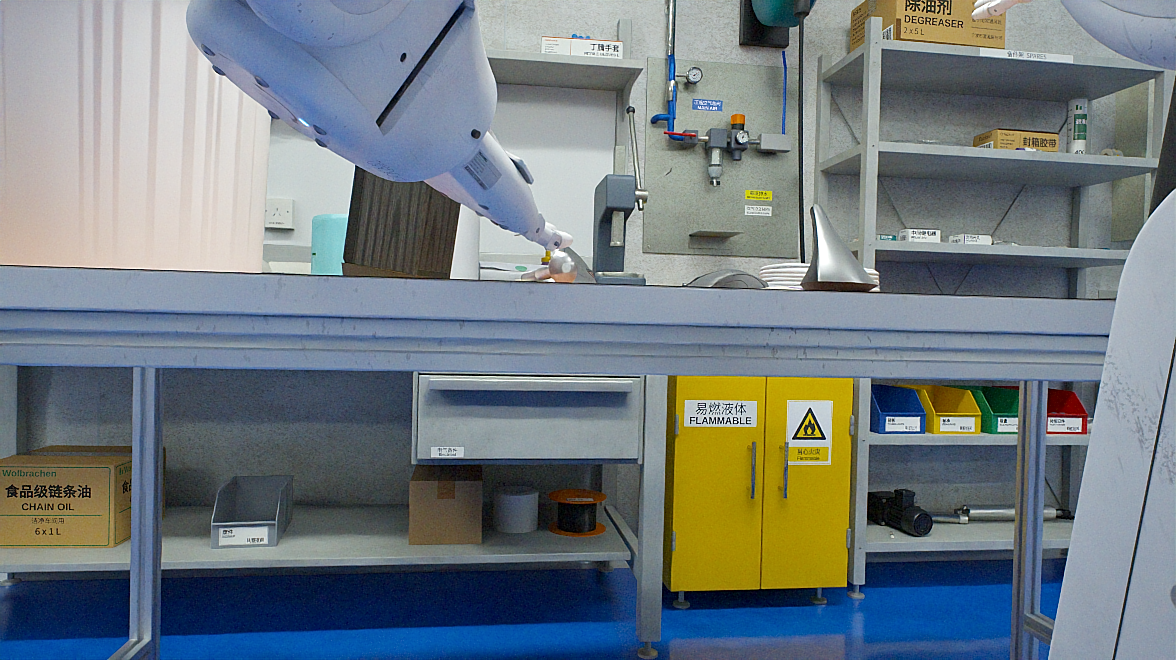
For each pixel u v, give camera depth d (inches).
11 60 23.29
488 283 19.55
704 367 20.76
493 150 15.09
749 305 20.49
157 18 24.75
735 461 78.25
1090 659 8.98
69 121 23.69
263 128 29.43
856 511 83.60
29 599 77.77
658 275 93.59
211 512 82.63
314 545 71.79
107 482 69.27
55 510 68.90
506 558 70.42
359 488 89.11
